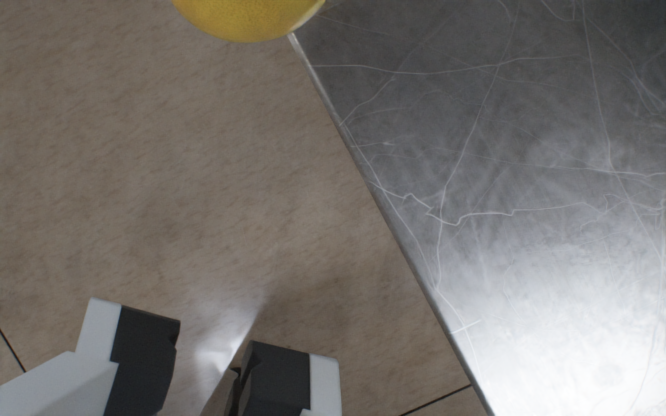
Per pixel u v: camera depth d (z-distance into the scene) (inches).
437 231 17.04
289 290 52.79
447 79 16.46
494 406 17.64
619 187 16.60
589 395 17.45
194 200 52.17
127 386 6.76
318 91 16.82
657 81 16.18
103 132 51.79
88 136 51.91
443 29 16.29
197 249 52.74
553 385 17.46
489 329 17.34
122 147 51.88
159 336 7.01
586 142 16.49
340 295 52.60
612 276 16.95
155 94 51.11
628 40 16.07
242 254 52.58
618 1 15.96
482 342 17.40
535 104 16.43
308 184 51.44
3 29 51.07
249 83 50.56
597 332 17.18
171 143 51.60
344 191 51.36
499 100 16.46
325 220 51.78
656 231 16.71
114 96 51.32
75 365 6.49
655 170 16.49
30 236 53.41
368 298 52.50
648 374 17.27
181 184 52.04
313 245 52.13
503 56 16.30
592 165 16.56
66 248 53.38
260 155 51.33
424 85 16.52
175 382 54.52
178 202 52.27
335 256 52.16
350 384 53.65
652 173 16.51
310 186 51.46
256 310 53.20
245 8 14.10
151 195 52.31
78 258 53.44
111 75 51.10
